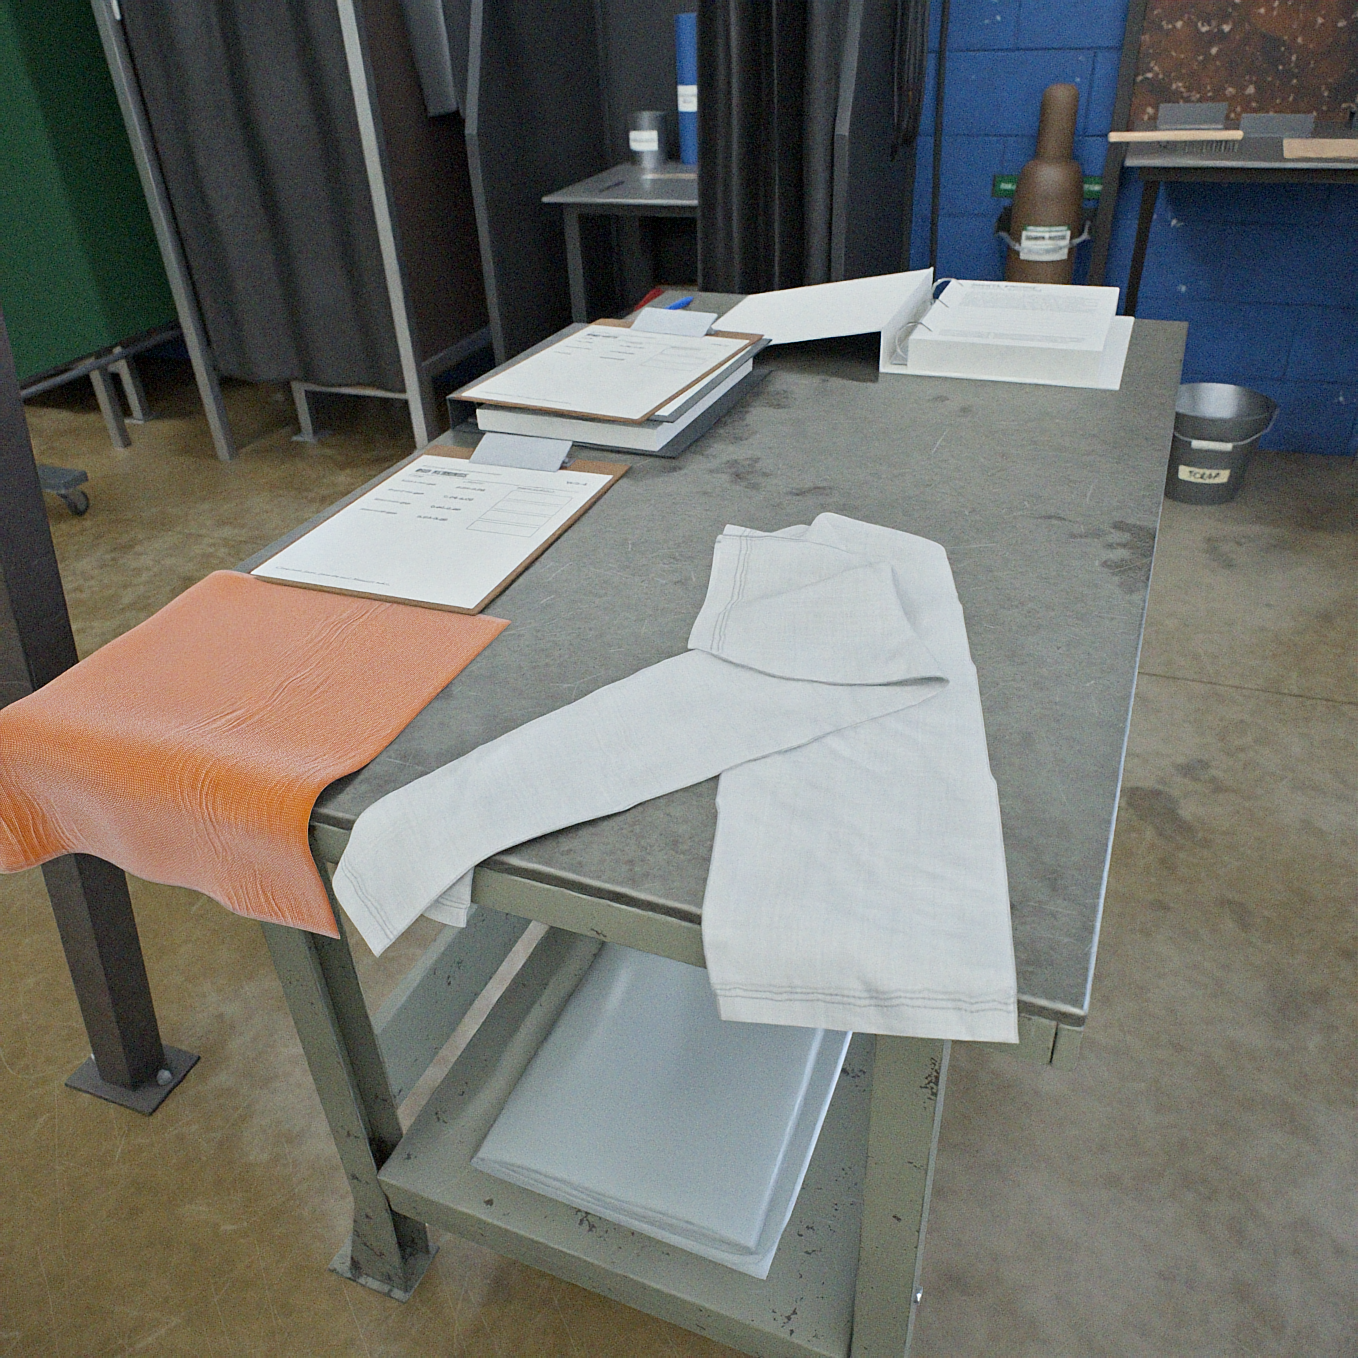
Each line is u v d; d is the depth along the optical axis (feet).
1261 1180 4.466
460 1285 4.253
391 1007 3.749
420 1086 5.015
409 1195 3.752
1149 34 9.126
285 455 11.619
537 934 5.764
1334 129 8.589
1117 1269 4.195
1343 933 5.532
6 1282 4.340
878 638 2.684
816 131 7.877
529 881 2.140
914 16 8.725
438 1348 4.063
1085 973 1.838
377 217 9.486
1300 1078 4.851
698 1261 3.483
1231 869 5.939
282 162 9.625
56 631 3.677
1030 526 3.229
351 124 9.235
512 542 3.255
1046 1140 4.656
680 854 2.123
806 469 3.651
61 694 2.673
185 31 9.302
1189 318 10.264
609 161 11.165
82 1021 5.413
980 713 2.457
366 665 2.741
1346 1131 4.630
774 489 3.528
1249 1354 3.926
